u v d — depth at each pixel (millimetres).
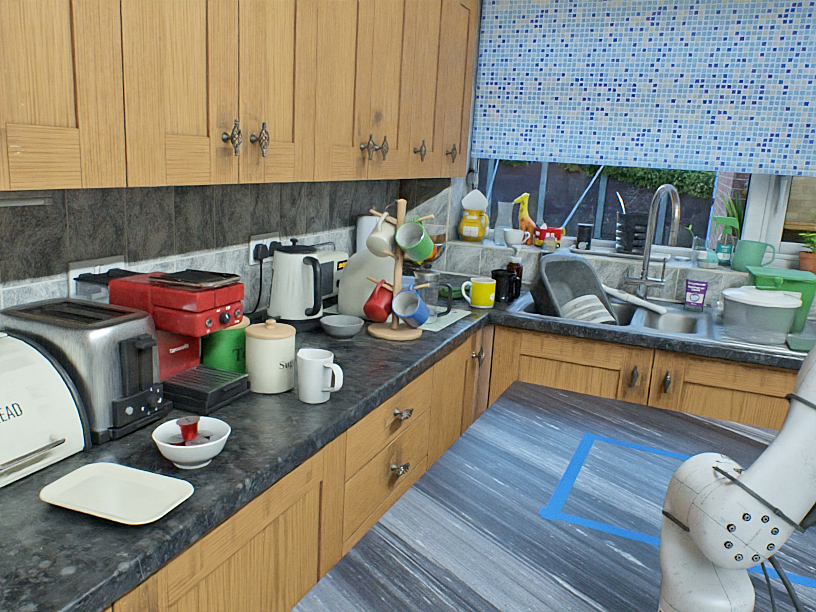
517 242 2734
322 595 1039
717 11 2338
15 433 953
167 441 1031
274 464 1062
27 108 931
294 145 1548
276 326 1378
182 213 1665
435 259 2728
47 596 723
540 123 2642
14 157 915
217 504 935
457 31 2428
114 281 1251
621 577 1128
